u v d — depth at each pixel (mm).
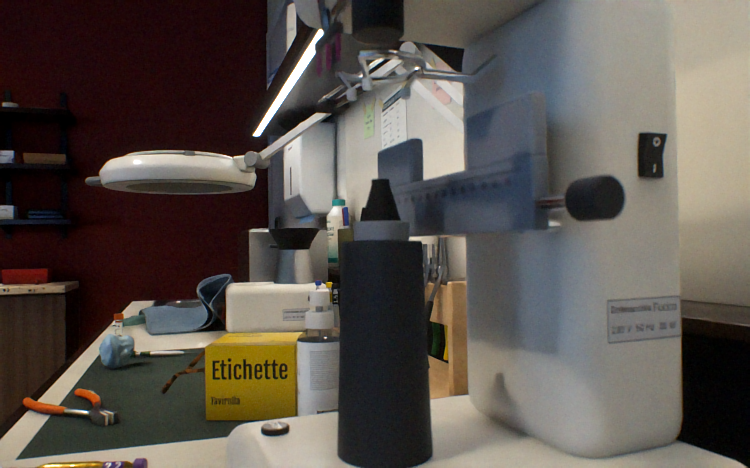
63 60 2745
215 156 723
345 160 1571
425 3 338
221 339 590
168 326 1184
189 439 500
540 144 266
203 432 518
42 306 2398
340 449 319
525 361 348
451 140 953
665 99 331
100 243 2778
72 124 2752
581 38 314
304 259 1103
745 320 380
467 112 404
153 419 560
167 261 2864
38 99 2712
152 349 949
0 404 2348
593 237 312
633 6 324
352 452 310
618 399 313
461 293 584
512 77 357
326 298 478
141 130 2840
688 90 507
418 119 1084
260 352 549
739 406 377
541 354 334
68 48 2753
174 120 2886
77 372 779
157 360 857
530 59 341
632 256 319
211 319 1218
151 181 683
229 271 2950
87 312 2756
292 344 553
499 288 371
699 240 498
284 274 1092
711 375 397
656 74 328
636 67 323
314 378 463
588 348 312
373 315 307
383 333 306
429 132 1037
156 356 882
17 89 2687
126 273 2809
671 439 333
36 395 657
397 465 304
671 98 334
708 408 399
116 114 2809
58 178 2730
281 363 548
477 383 395
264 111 1616
